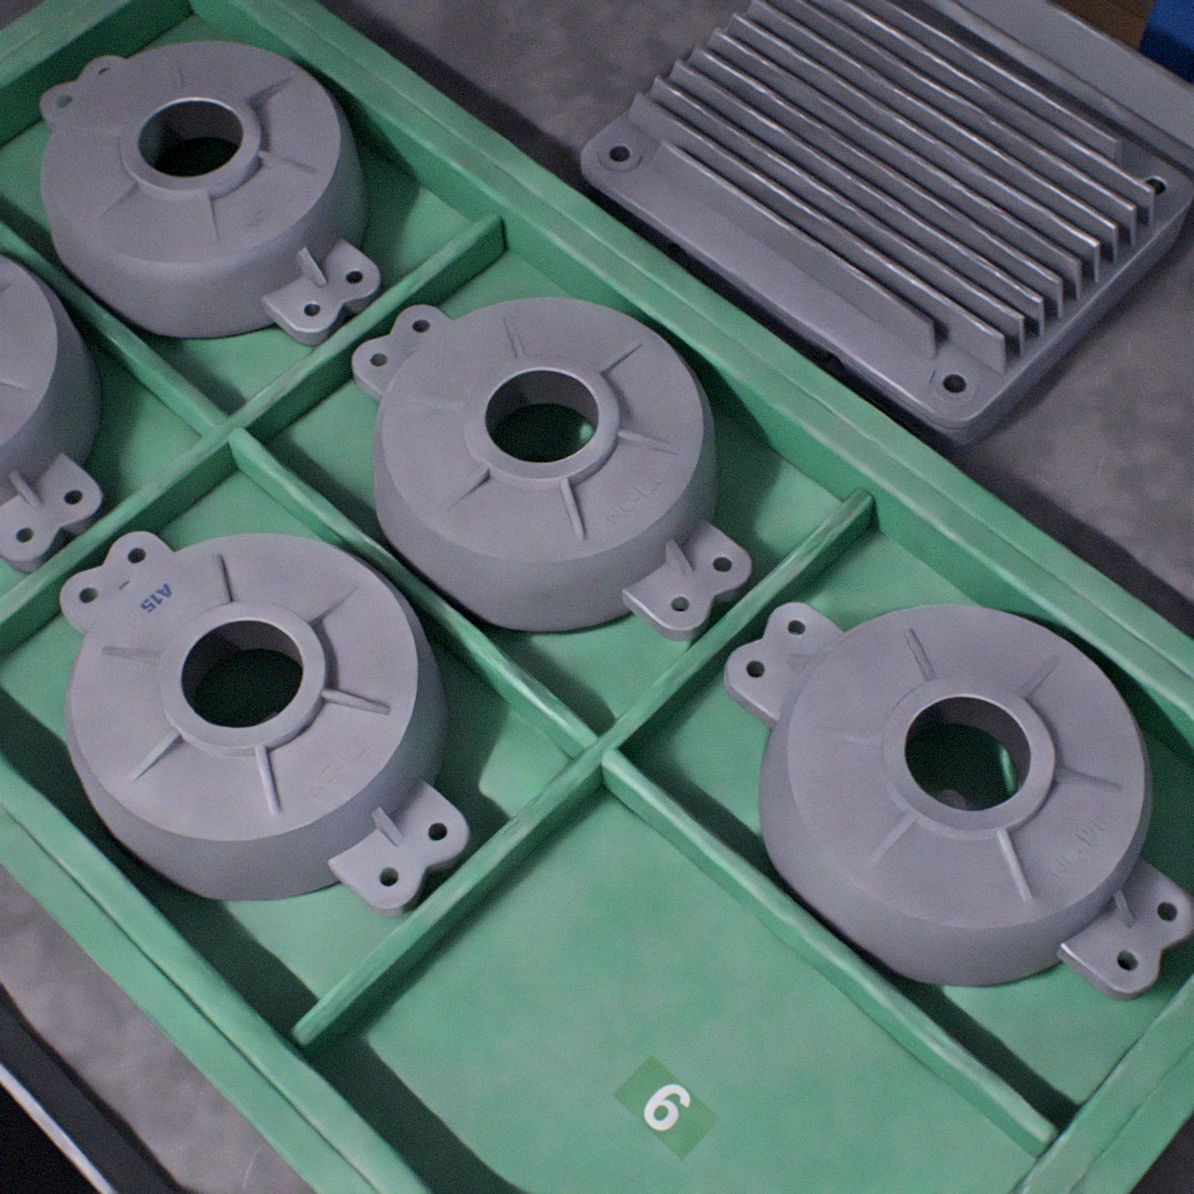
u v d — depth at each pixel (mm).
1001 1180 579
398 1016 606
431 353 677
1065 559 649
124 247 702
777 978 610
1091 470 715
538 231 723
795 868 603
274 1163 596
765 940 616
